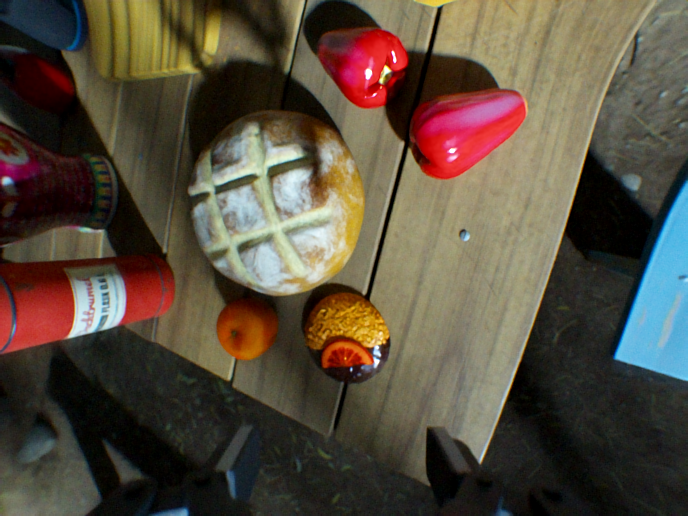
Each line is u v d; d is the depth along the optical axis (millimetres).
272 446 1363
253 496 1428
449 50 292
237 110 384
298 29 351
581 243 900
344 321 332
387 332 331
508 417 1006
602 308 890
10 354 2159
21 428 2146
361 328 326
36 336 307
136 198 461
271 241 278
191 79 409
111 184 464
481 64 283
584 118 256
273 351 390
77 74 496
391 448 342
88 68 485
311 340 352
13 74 460
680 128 807
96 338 1781
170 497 104
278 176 269
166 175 435
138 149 453
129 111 456
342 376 341
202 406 1499
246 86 377
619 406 889
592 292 897
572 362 928
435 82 299
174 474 1622
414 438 331
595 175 873
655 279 485
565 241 916
